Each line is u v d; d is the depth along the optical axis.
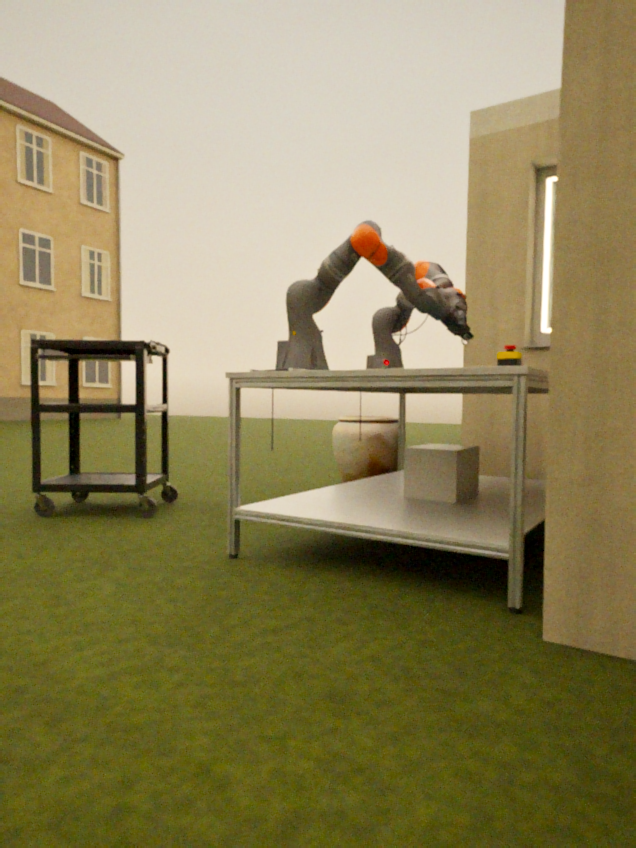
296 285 2.889
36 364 3.581
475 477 3.133
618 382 1.705
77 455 4.175
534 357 4.499
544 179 4.634
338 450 4.348
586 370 1.746
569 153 1.755
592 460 1.745
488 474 4.705
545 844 0.999
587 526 1.758
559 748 1.268
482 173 4.663
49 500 3.631
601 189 1.714
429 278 3.314
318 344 2.924
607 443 1.724
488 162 4.637
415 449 2.983
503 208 4.587
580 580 1.773
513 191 4.546
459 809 1.075
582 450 1.758
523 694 1.494
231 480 2.702
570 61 1.749
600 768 1.205
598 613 1.751
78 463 4.177
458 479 2.905
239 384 2.651
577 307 1.754
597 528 1.745
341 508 2.702
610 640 1.738
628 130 1.677
